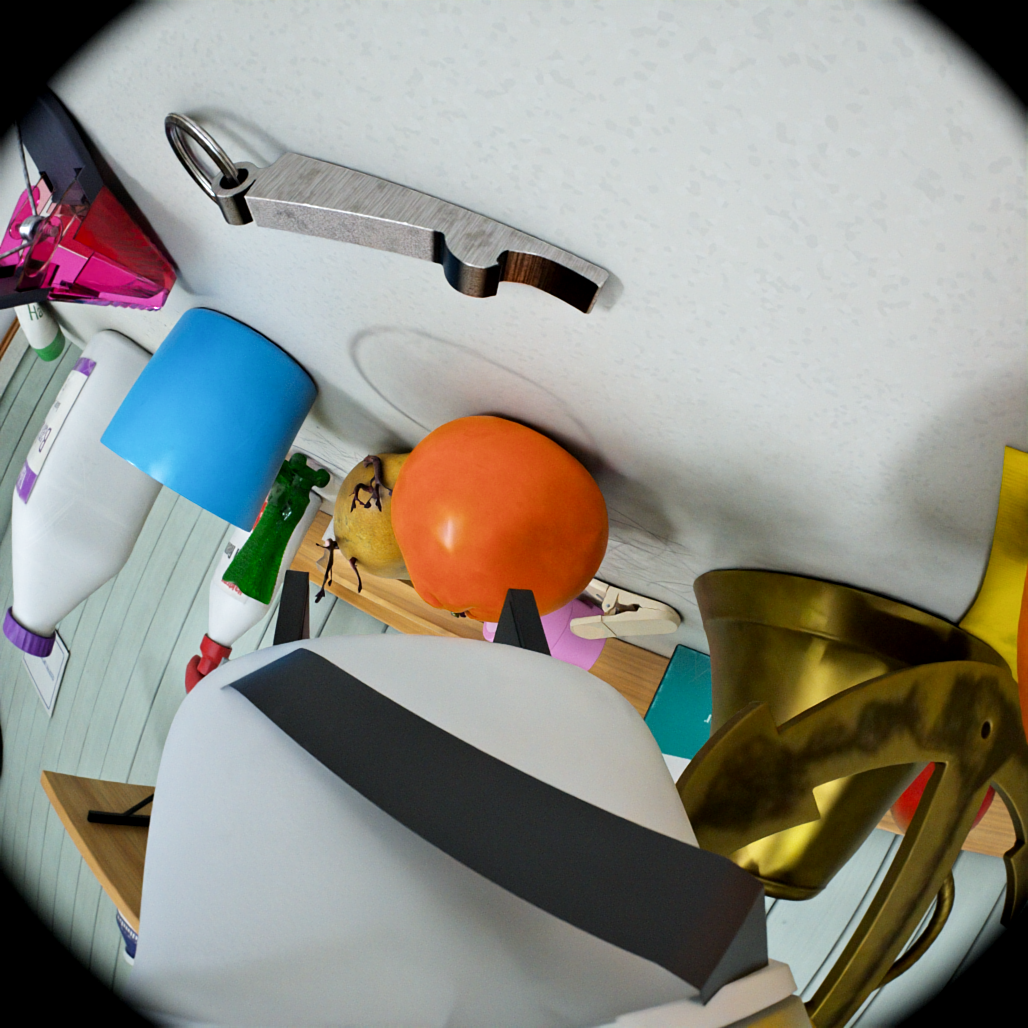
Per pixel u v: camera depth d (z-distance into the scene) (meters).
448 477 0.138
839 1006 0.095
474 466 0.138
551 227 0.079
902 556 0.121
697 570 0.215
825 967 0.371
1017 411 0.060
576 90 0.053
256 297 0.151
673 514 0.171
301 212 0.080
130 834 0.494
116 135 0.085
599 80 0.050
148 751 0.733
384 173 0.080
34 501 0.255
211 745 0.054
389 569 0.245
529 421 0.154
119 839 0.467
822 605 0.160
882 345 0.067
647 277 0.081
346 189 0.080
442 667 0.066
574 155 0.063
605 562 0.273
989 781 0.113
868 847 0.416
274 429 0.190
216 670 0.067
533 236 0.083
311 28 0.052
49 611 0.283
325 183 0.079
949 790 0.111
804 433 0.098
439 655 0.068
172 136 0.078
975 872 0.350
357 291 0.124
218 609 0.533
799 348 0.078
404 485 0.146
